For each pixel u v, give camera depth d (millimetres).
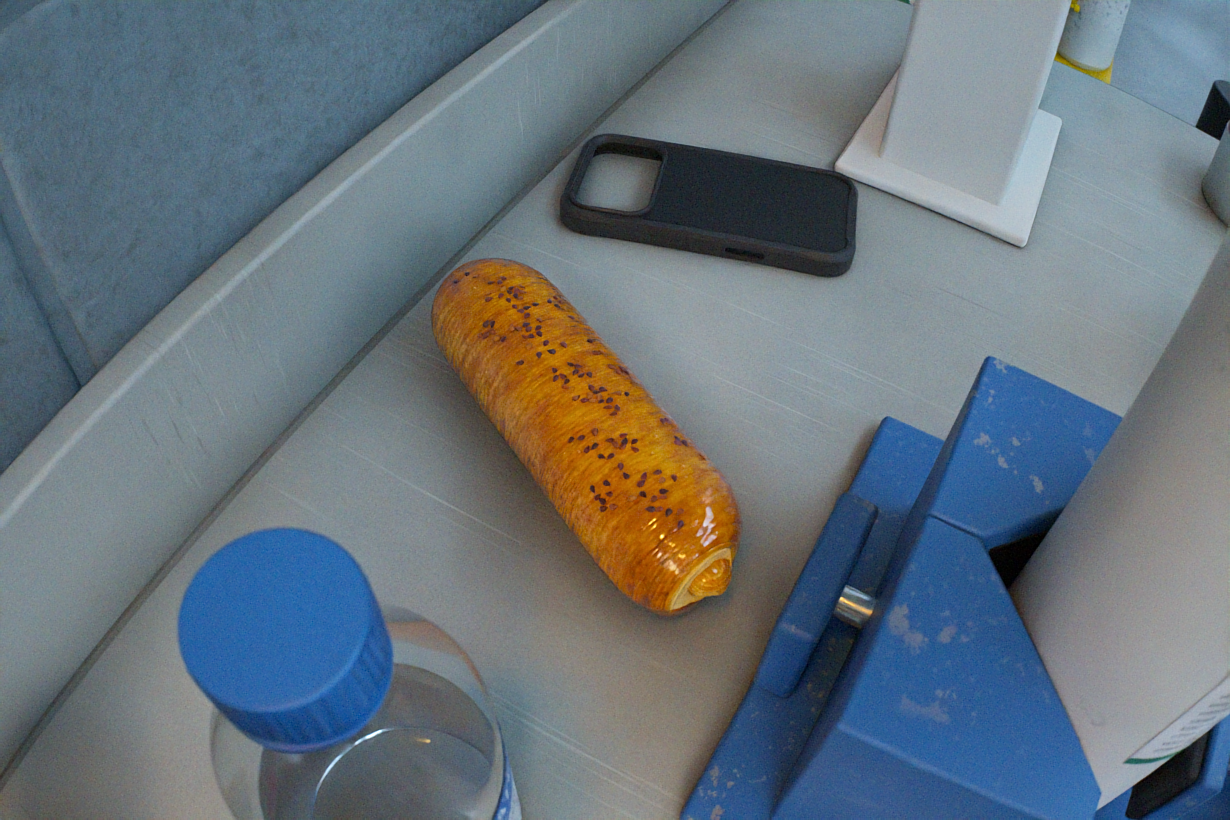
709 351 433
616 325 442
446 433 400
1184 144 583
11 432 285
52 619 298
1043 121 563
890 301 458
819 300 457
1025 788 205
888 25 647
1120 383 430
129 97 276
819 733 255
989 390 285
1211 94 1899
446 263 461
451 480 385
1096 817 287
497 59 425
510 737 318
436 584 355
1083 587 208
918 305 457
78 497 292
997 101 454
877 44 626
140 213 306
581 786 308
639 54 556
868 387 423
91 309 302
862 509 310
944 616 236
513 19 471
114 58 262
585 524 335
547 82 472
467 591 354
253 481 381
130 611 337
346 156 375
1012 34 421
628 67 551
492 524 373
